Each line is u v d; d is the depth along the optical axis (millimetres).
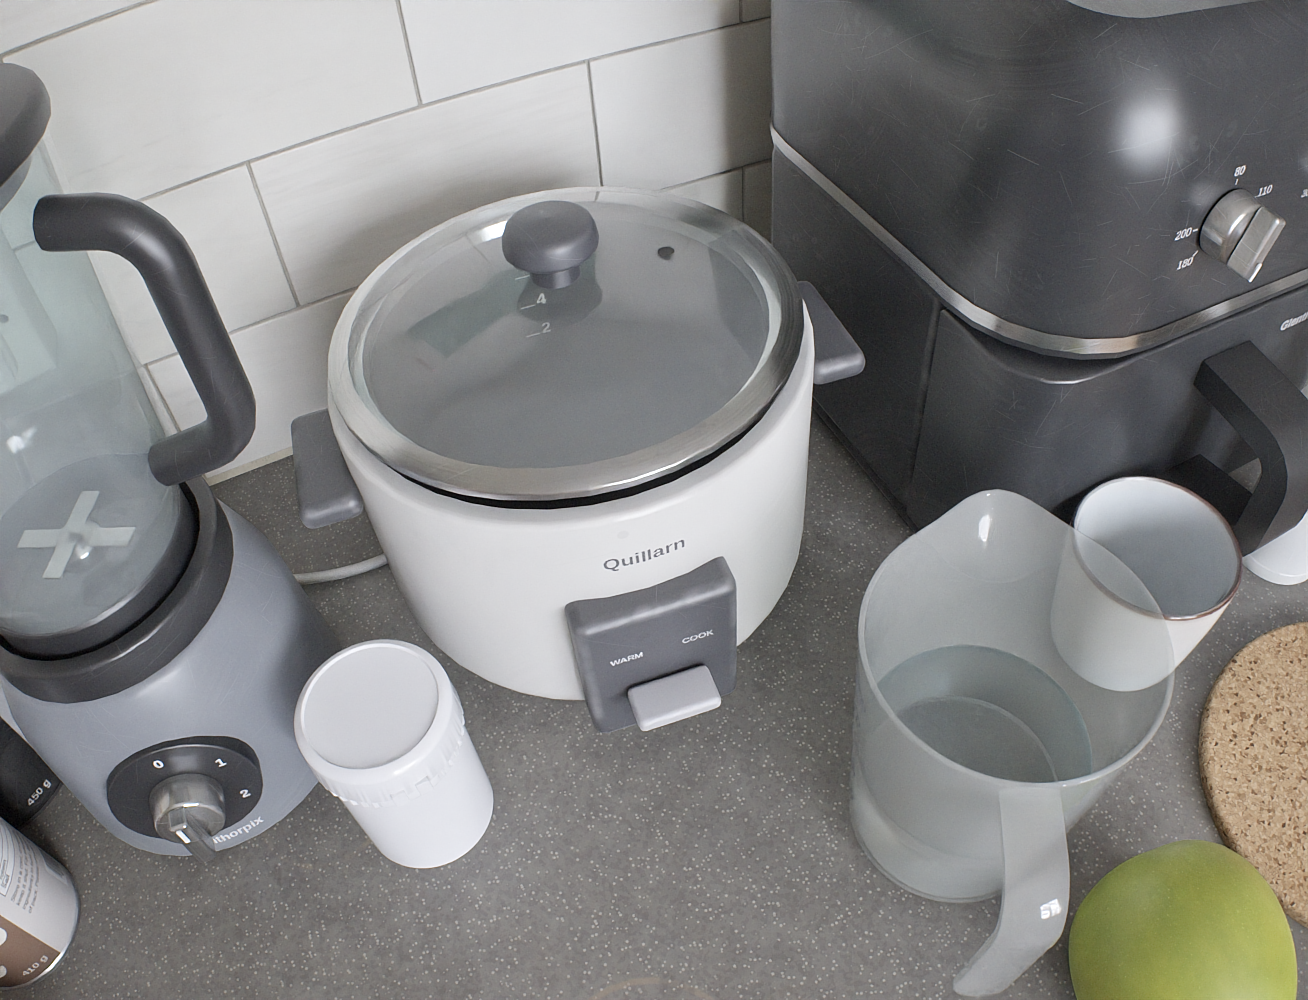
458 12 502
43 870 424
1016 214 376
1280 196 379
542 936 434
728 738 496
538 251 395
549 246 395
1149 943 335
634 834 465
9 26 402
